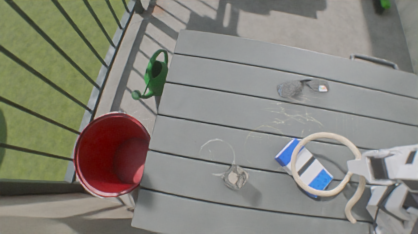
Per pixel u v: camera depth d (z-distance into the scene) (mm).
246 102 460
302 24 1193
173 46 1146
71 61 728
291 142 405
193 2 1251
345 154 419
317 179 380
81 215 555
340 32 1177
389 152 241
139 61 1119
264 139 434
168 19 1210
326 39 1159
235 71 485
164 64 970
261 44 509
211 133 440
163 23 1200
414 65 1087
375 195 350
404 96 466
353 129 437
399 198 292
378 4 1196
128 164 941
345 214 380
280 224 379
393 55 1126
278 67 488
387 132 433
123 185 850
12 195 537
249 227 379
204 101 462
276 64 490
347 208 346
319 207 387
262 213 387
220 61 494
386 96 462
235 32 1172
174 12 1227
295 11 1227
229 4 1243
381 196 329
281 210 388
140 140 976
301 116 449
